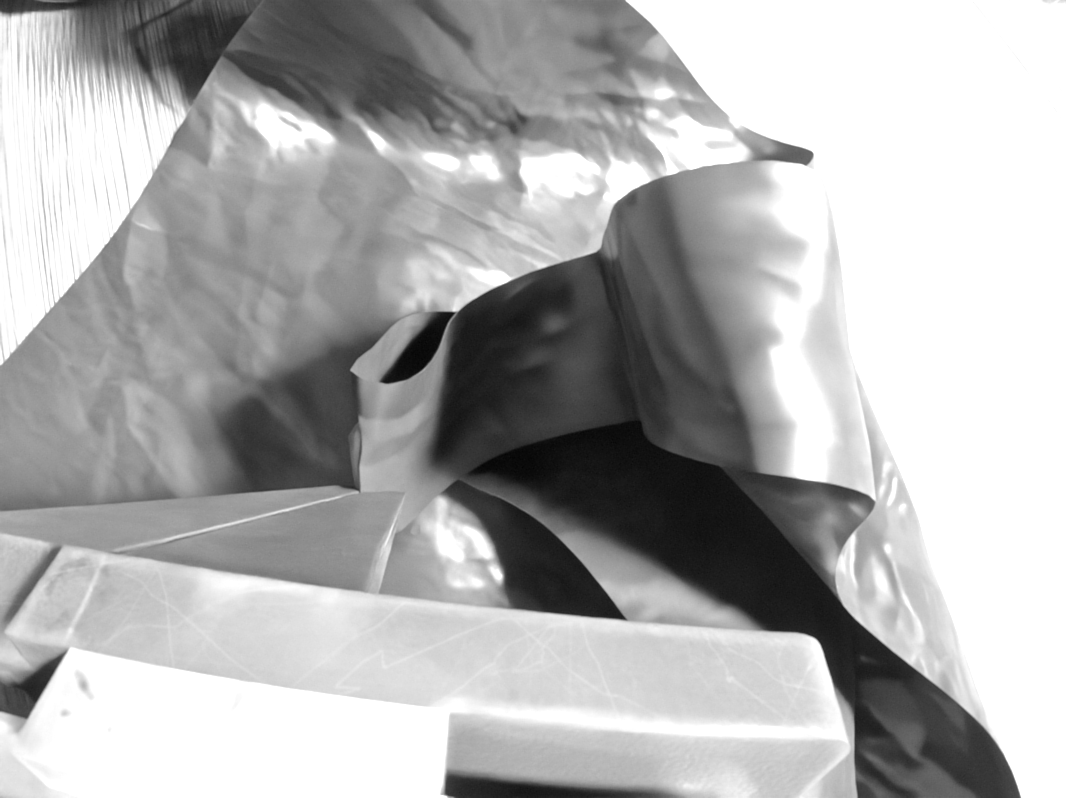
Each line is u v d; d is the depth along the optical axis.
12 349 0.200
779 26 1.451
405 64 0.182
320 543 0.061
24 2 0.244
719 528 0.166
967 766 0.148
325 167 0.211
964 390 1.205
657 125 0.228
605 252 0.133
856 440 0.082
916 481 1.141
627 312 0.112
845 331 0.086
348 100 0.203
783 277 0.081
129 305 0.204
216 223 0.205
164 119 0.230
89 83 0.233
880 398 1.183
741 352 0.081
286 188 0.207
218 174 0.208
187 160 0.207
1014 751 1.007
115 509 0.063
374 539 0.068
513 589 0.176
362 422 0.115
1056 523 1.140
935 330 1.239
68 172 0.220
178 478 0.189
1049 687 1.045
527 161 0.225
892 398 1.186
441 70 0.183
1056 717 1.029
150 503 0.071
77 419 0.193
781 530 0.134
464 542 0.173
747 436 0.081
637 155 0.232
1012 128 1.437
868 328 1.225
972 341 1.240
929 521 1.121
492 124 0.210
